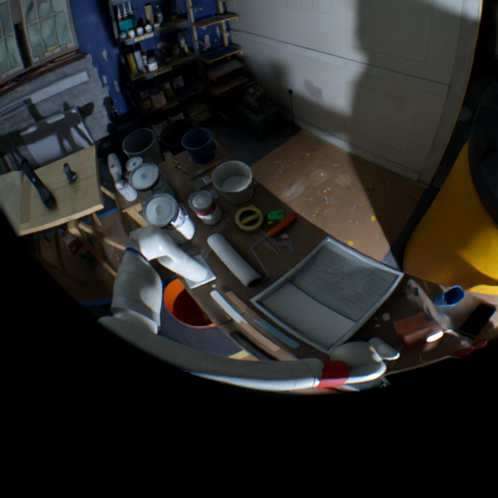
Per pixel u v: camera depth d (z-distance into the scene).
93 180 0.662
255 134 2.213
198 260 0.444
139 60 1.697
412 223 1.144
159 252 0.276
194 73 2.546
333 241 0.528
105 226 0.814
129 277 0.115
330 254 0.491
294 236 0.602
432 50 1.226
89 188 0.598
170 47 2.163
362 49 1.575
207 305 0.276
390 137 1.610
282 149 2.053
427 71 1.281
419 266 0.639
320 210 1.380
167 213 0.506
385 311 0.270
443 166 1.588
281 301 0.335
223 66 2.621
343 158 1.899
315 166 1.829
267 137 2.226
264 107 2.326
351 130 1.879
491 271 0.253
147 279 0.139
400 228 1.127
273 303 0.325
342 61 1.710
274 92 2.530
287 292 0.370
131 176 0.614
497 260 0.257
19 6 0.740
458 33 1.087
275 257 0.513
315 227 0.638
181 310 0.383
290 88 2.278
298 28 1.953
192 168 0.897
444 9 1.109
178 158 0.948
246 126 2.310
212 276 0.394
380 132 1.666
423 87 1.310
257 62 2.586
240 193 0.705
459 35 1.088
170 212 0.515
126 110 1.885
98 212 0.907
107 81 1.689
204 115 2.299
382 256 0.939
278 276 0.438
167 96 2.078
